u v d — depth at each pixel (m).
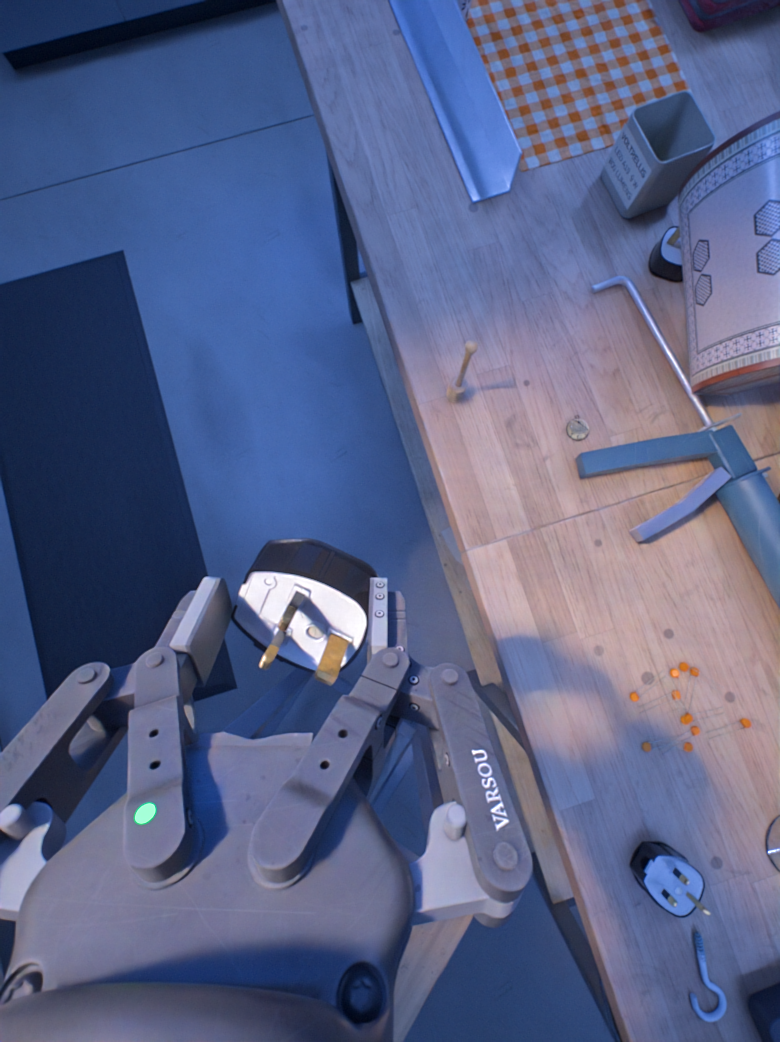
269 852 0.093
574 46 0.576
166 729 0.118
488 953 1.259
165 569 1.380
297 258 1.522
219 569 1.391
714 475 0.473
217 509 1.415
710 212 0.427
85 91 1.602
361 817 0.107
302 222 1.539
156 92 1.601
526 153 0.557
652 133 0.524
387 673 0.139
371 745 0.124
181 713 0.128
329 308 1.499
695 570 0.494
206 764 0.117
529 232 0.544
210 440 1.442
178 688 0.134
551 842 1.102
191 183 1.557
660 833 0.461
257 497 1.419
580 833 0.460
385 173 0.554
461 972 1.253
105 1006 0.063
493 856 0.099
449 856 0.106
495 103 0.515
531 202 0.550
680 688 0.478
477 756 0.118
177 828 0.097
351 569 0.188
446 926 0.544
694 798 0.465
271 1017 0.066
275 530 1.406
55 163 1.566
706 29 0.578
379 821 0.109
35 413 1.442
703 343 0.450
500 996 1.245
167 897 0.094
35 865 0.104
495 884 0.095
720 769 0.468
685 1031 0.438
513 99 0.566
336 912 0.092
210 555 1.396
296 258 1.522
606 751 0.470
